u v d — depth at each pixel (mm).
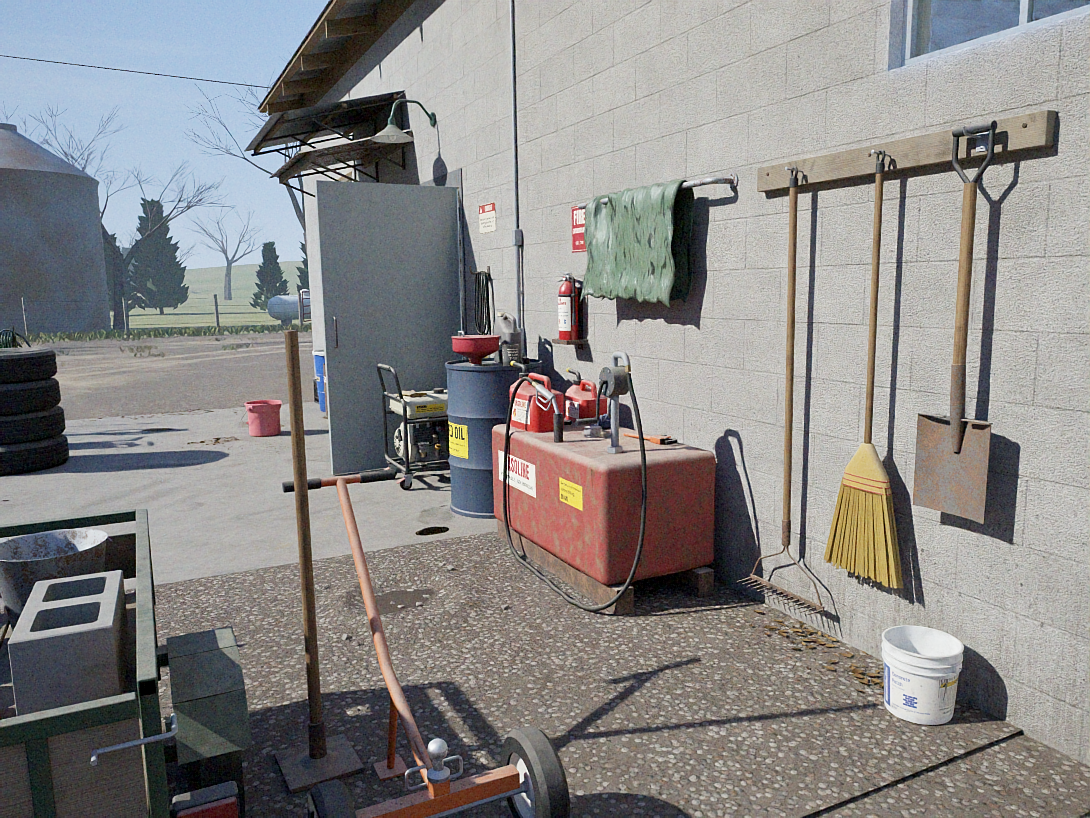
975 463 2362
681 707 2535
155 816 1421
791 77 2975
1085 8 2117
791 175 2905
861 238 2752
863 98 2697
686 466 3331
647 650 2934
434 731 2419
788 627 3108
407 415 5300
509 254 5319
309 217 11058
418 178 6833
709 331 3526
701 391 3611
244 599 3486
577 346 4599
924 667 2364
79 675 1740
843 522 2801
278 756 2278
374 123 7791
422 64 6511
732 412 3432
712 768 2212
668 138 3673
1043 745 2316
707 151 3436
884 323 2697
